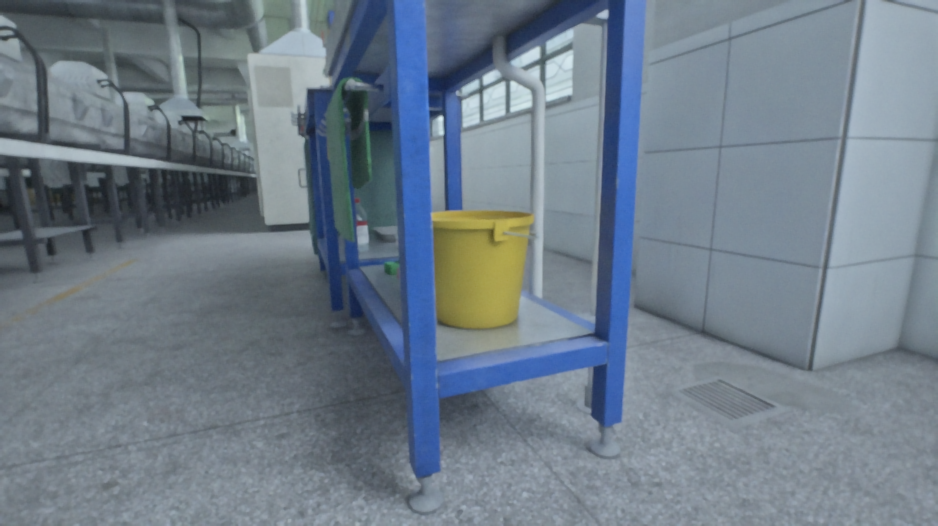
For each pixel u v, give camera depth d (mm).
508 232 718
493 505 657
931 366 1076
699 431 832
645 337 1315
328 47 1163
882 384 993
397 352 696
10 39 2168
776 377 1041
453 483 707
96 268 2583
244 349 1289
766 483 688
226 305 1751
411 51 523
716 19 1218
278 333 1418
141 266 2615
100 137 2989
